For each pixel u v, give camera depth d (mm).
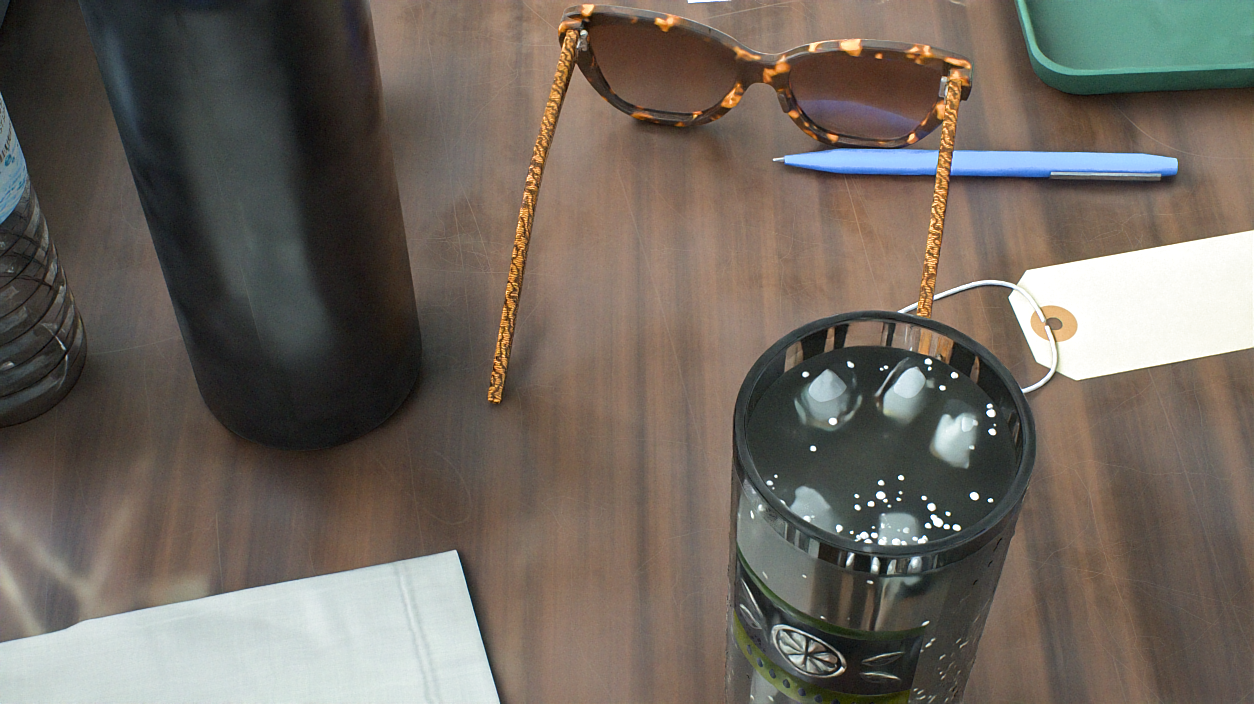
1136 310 647
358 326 572
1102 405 623
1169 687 561
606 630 574
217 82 479
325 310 558
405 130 702
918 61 653
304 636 570
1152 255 662
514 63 723
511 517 599
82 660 566
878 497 422
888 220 673
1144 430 617
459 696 558
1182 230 669
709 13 739
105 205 681
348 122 514
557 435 618
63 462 613
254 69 479
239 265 535
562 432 619
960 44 727
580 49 669
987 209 676
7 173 550
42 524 599
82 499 604
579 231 671
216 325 562
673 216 675
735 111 706
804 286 655
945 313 647
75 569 589
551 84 716
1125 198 678
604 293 654
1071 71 692
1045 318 645
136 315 650
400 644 569
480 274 659
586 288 655
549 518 599
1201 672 564
